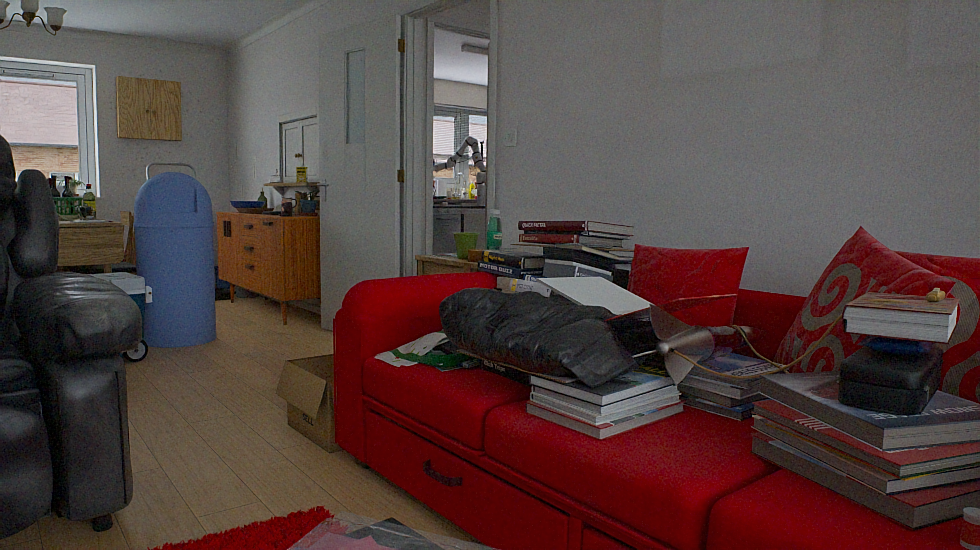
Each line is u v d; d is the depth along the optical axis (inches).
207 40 244.36
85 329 62.93
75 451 64.14
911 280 53.85
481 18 169.30
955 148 69.34
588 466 51.66
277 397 118.99
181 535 69.35
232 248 210.78
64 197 179.36
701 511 44.53
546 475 55.66
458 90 329.84
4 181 79.91
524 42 122.54
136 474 84.30
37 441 60.77
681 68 96.24
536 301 64.34
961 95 68.49
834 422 44.23
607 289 72.91
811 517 40.28
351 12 175.13
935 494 39.54
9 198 81.64
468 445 64.91
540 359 57.58
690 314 75.77
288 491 80.90
